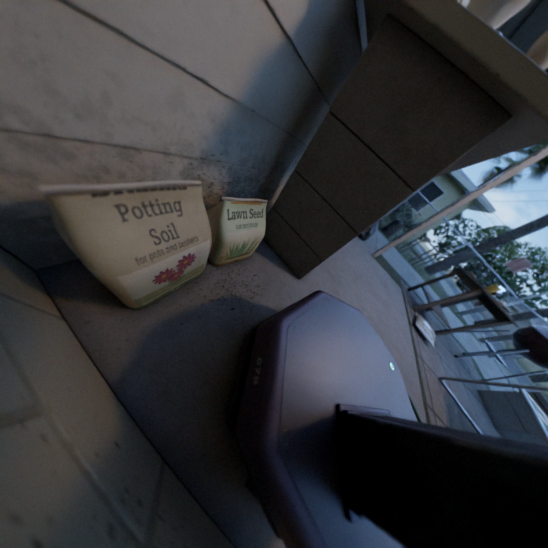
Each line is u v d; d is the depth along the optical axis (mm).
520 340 1350
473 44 230
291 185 594
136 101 231
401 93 327
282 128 482
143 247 251
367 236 1993
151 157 310
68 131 205
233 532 263
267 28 263
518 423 1131
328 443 219
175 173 372
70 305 312
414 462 159
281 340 276
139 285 283
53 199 151
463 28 228
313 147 487
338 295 939
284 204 652
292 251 744
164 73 228
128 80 209
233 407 293
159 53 205
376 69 331
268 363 252
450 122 306
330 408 252
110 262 218
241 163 489
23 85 157
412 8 247
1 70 142
